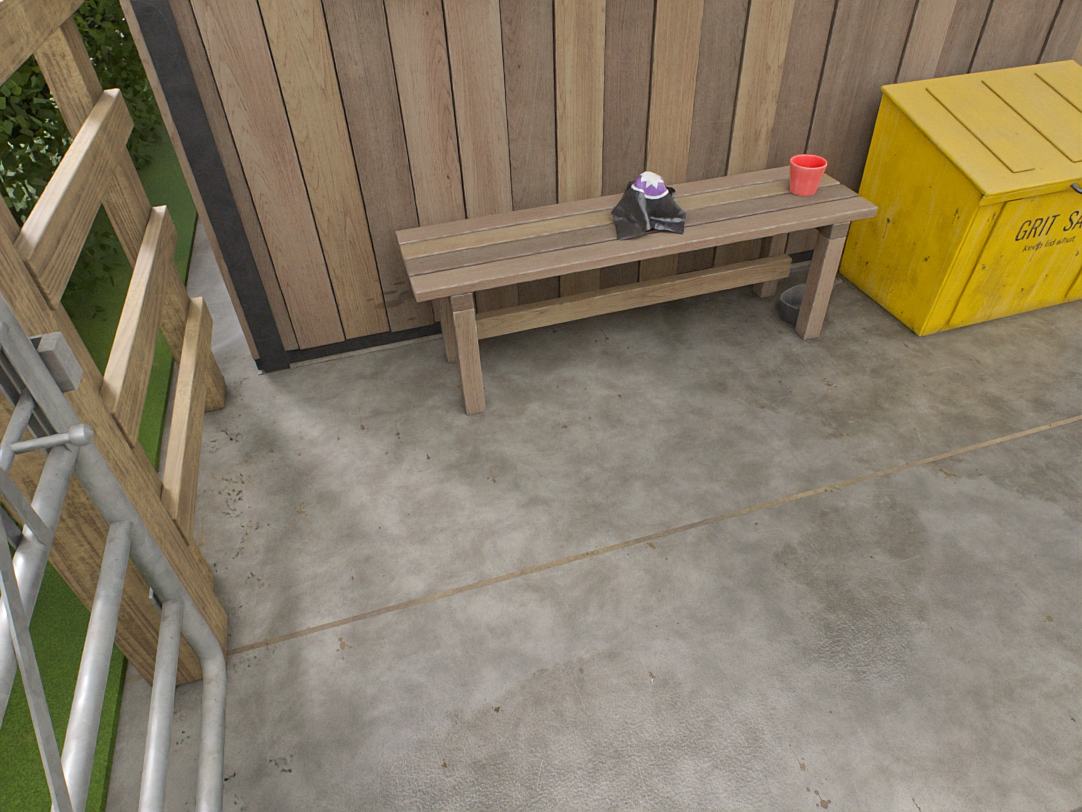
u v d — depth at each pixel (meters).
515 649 1.523
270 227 2.015
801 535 1.729
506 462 1.958
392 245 2.161
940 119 2.143
